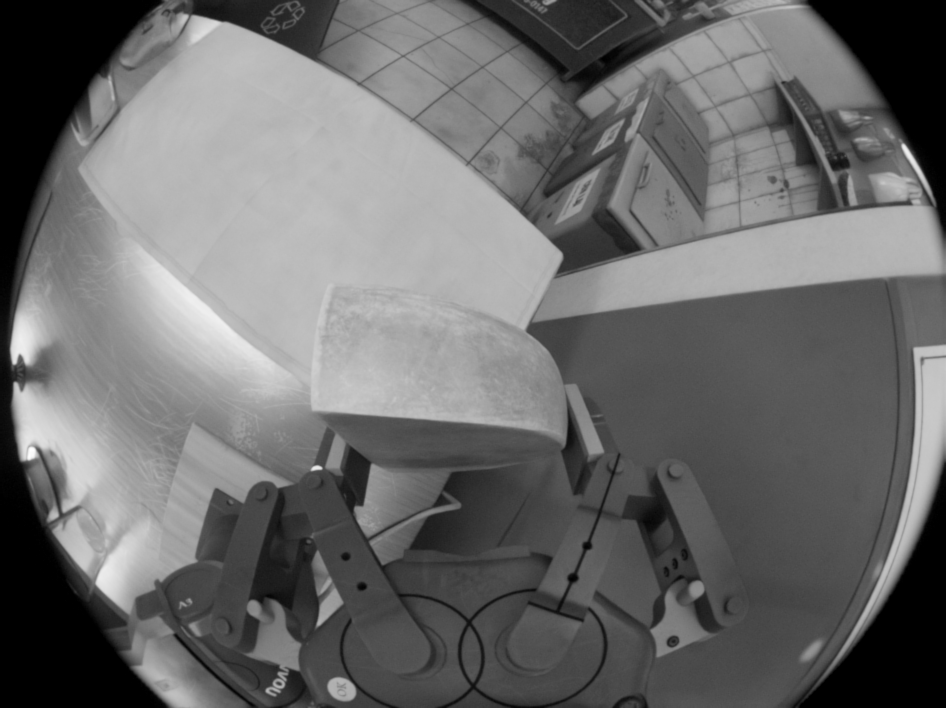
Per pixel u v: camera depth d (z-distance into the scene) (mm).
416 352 66
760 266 258
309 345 245
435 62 1231
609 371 365
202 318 202
